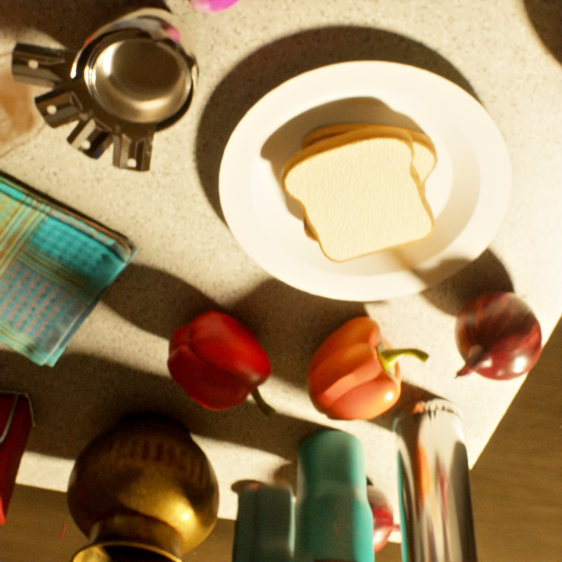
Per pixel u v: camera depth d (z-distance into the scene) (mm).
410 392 843
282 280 753
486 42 597
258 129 635
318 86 610
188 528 809
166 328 797
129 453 797
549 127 640
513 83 617
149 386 851
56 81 569
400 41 600
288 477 942
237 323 769
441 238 704
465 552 726
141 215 711
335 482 834
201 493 811
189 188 692
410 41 599
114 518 783
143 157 604
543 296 754
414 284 729
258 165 661
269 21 594
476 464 1184
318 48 606
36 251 725
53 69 565
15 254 731
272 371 830
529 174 670
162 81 589
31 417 886
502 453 1208
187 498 799
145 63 580
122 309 783
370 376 737
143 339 808
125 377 844
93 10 591
